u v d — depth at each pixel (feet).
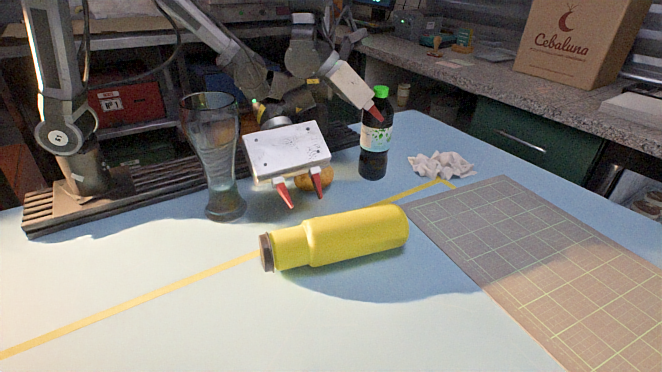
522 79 3.791
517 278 1.753
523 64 3.977
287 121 1.964
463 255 1.877
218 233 1.975
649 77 3.621
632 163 2.802
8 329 1.441
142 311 1.534
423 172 2.578
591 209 2.290
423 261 1.845
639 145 2.651
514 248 1.936
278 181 1.836
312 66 1.835
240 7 5.716
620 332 1.513
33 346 1.383
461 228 2.066
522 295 1.664
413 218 2.130
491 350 1.435
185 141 7.851
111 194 2.054
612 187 2.978
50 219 1.888
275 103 1.992
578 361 1.396
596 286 1.726
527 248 1.940
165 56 6.827
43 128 1.732
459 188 2.428
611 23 3.209
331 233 1.678
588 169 3.065
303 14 1.819
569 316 1.573
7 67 5.776
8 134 6.199
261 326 1.492
